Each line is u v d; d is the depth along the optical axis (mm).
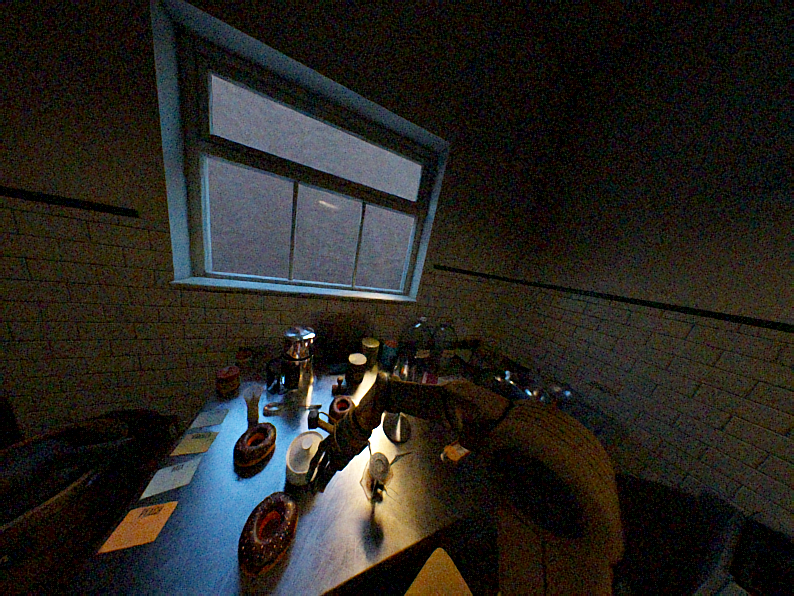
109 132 531
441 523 399
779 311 573
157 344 709
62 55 470
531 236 1265
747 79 645
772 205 594
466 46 810
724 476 627
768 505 565
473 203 1056
